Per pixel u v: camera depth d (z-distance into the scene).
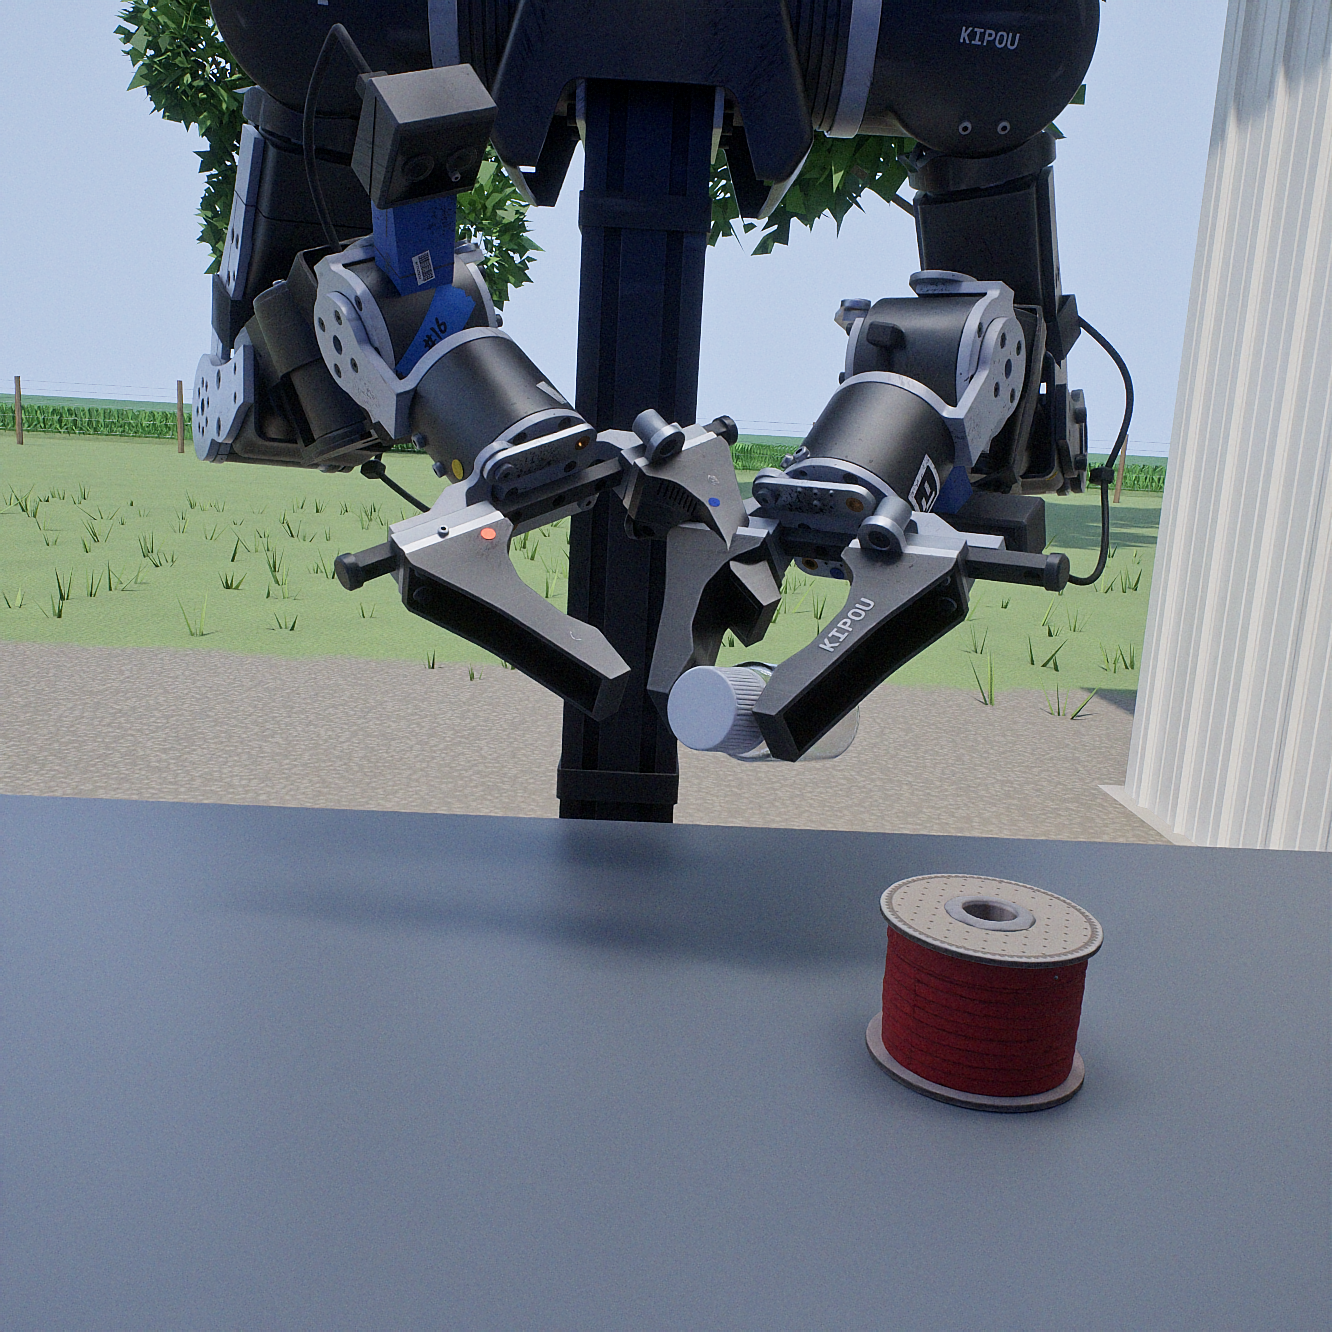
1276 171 2.897
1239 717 2.930
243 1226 0.274
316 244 0.621
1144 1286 0.270
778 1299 0.260
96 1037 0.351
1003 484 0.565
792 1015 0.387
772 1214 0.288
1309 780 2.646
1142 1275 0.274
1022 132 0.586
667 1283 0.263
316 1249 0.268
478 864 0.504
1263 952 0.458
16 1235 0.267
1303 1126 0.339
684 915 0.462
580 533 0.616
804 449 0.455
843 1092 0.344
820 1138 0.320
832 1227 0.285
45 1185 0.284
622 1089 0.339
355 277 0.481
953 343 0.478
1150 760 3.420
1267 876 0.542
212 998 0.378
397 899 0.463
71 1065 0.336
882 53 0.565
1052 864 0.542
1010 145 0.590
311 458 0.594
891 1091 0.345
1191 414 3.243
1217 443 3.129
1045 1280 0.270
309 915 0.444
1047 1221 0.291
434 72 0.433
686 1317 0.253
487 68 0.576
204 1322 0.245
